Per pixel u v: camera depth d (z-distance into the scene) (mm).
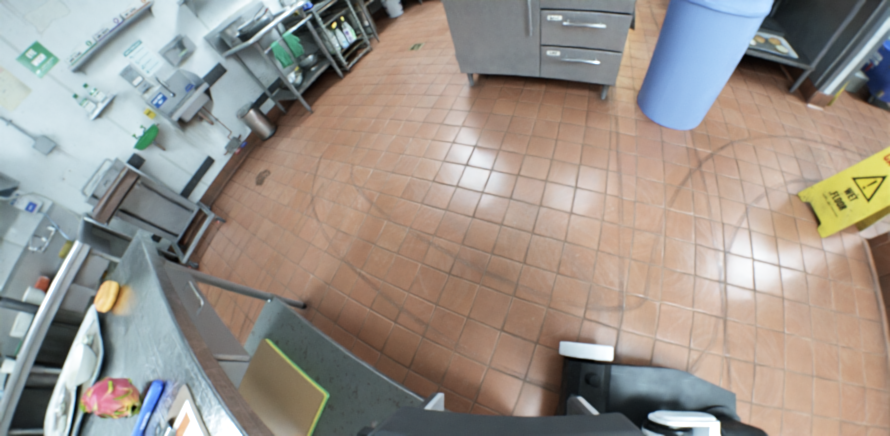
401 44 2688
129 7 1019
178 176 1794
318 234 1521
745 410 572
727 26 707
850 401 400
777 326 661
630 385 655
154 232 1577
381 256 1331
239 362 437
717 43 783
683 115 1162
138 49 1232
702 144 1168
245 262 1577
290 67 2573
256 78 2150
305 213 1649
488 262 1177
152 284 408
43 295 761
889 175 435
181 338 312
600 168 1271
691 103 1081
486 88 1841
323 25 2125
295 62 2609
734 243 882
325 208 1620
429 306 1135
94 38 913
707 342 745
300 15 1911
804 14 981
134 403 238
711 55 838
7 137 611
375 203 1528
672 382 616
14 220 700
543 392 844
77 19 801
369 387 778
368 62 2652
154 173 1594
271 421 730
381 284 1249
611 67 1246
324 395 767
